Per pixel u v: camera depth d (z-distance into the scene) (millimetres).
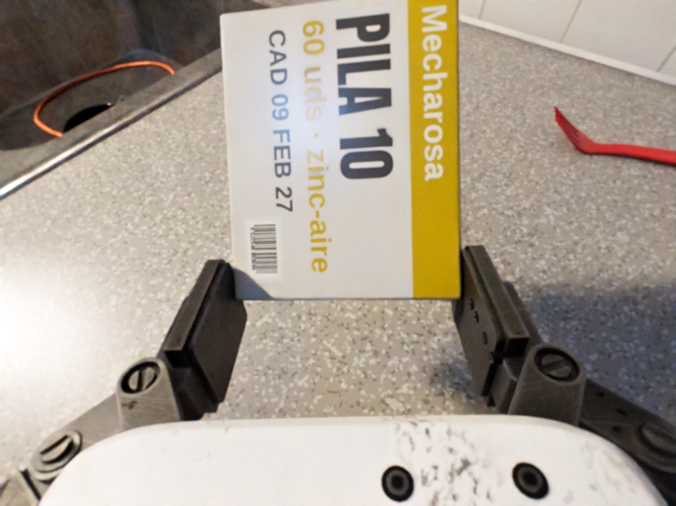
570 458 55
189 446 61
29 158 327
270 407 206
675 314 232
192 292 109
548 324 230
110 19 713
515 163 312
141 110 361
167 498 55
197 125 352
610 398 81
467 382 212
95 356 226
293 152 120
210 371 105
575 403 76
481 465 55
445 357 220
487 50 416
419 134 114
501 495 52
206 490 55
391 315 236
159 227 282
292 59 118
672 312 233
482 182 301
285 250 123
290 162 120
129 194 303
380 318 235
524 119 345
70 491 58
